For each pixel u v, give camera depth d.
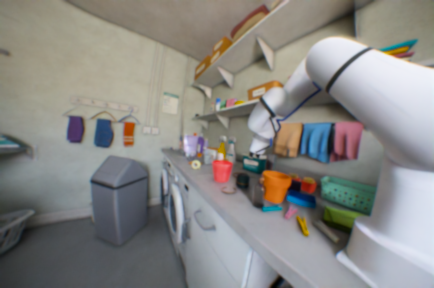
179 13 1.019
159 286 0.669
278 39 0.778
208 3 0.914
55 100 0.903
